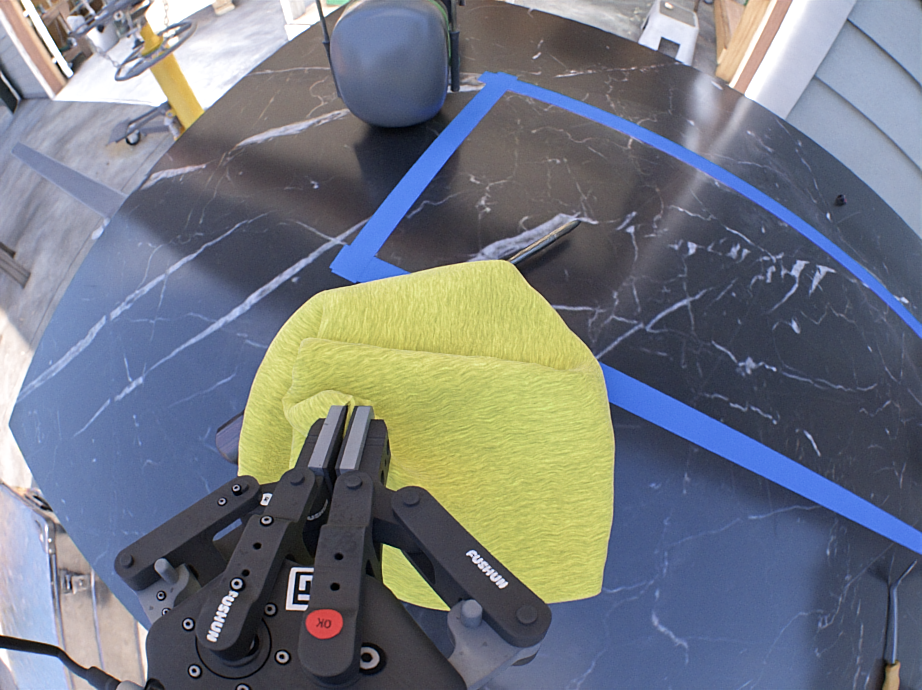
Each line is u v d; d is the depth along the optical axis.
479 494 0.189
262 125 0.303
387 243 0.256
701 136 0.303
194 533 0.092
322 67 0.334
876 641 0.137
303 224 0.262
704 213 0.270
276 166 0.283
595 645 0.172
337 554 0.089
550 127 0.296
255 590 0.075
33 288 1.081
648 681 0.160
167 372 0.224
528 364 0.193
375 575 0.102
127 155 1.317
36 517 0.474
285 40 1.564
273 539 0.090
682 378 0.225
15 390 0.916
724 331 0.236
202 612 0.065
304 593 0.082
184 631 0.064
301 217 0.264
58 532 0.512
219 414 0.216
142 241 0.262
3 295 1.077
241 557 0.083
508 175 0.276
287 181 0.277
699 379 0.225
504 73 0.323
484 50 0.339
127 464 0.201
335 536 0.093
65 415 0.209
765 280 0.251
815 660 0.146
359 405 0.159
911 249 0.278
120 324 0.236
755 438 0.211
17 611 0.362
